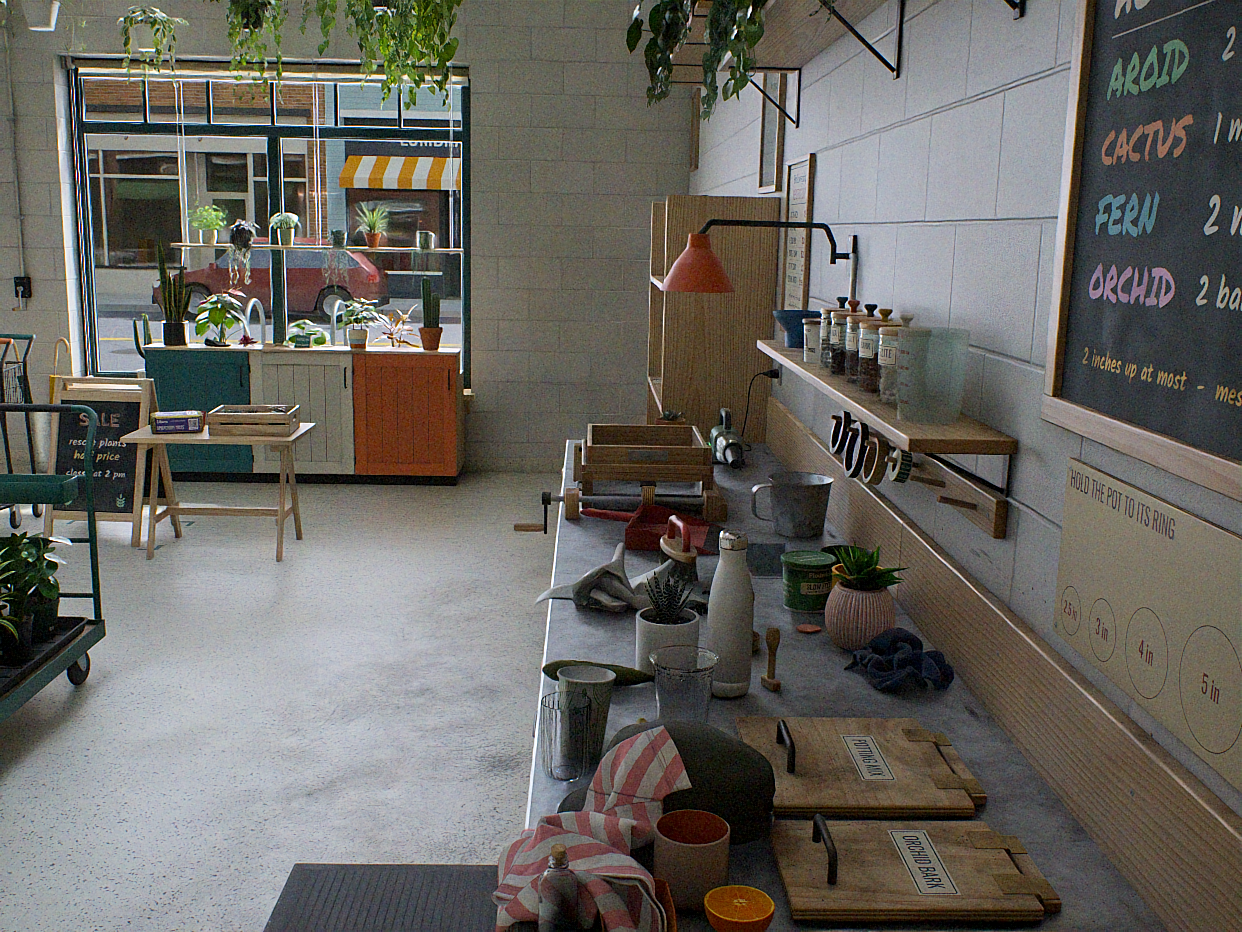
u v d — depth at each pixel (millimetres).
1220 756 1175
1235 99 1164
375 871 3034
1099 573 1460
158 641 4675
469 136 7858
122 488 6041
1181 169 1269
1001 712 1754
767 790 1379
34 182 7649
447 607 5175
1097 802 1422
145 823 3257
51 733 3814
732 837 1355
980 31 1975
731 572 1809
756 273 4059
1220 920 1143
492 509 7000
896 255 2496
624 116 7666
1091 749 1442
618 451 3020
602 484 3369
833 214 3148
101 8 7461
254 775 3557
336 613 5061
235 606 5124
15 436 7952
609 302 7887
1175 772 1246
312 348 7435
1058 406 1563
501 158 7696
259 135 7824
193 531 6352
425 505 7064
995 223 1889
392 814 3340
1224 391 1177
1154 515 1320
